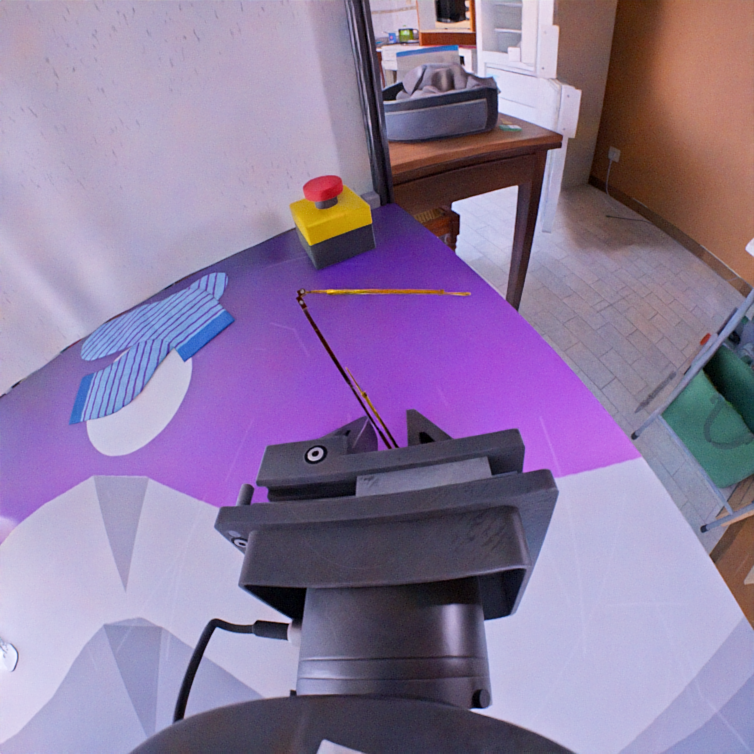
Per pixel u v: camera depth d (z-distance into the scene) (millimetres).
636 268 1401
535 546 106
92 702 129
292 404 263
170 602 180
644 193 1581
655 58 983
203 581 190
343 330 300
